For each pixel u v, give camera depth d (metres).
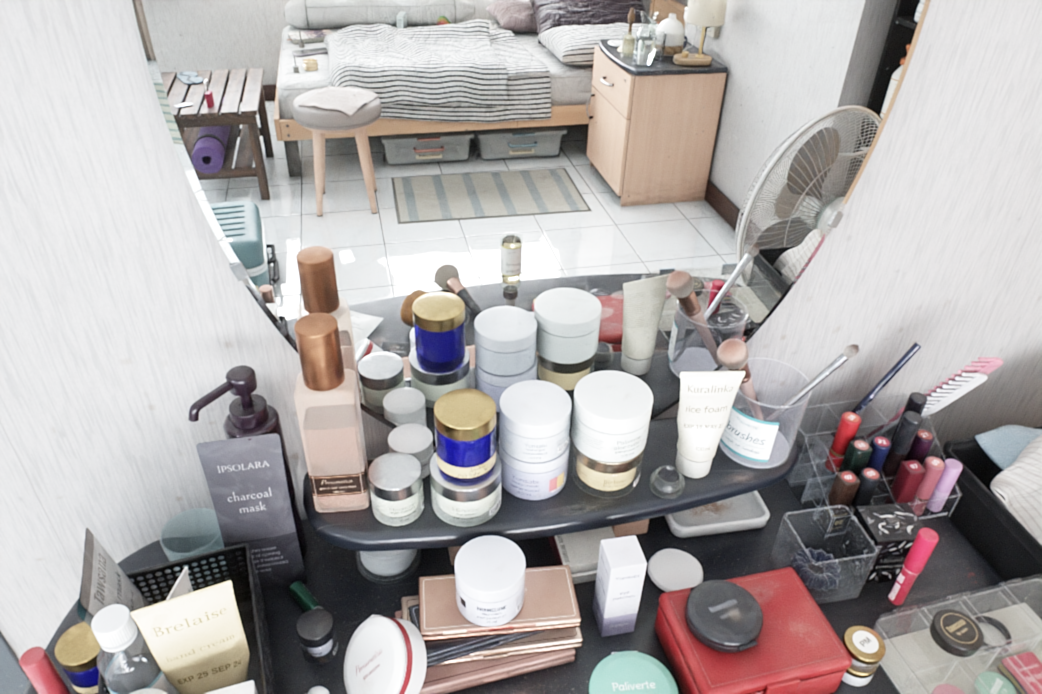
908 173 0.753
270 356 0.707
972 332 0.912
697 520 0.818
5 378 0.658
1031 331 0.936
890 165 0.742
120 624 0.528
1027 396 1.012
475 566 0.643
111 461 0.735
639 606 0.736
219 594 0.544
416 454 0.725
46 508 0.749
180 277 0.642
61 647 0.628
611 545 0.669
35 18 0.510
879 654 0.654
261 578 0.728
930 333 0.896
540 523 0.709
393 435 0.740
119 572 0.627
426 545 0.698
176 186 0.597
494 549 0.659
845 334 0.864
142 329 0.662
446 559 0.775
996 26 0.680
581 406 0.686
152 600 0.679
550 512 0.718
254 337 0.692
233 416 0.650
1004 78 0.714
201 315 0.667
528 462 0.702
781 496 0.858
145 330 0.663
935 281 0.848
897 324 0.874
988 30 0.680
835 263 0.799
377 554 0.745
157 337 0.669
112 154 0.572
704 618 0.648
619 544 0.670
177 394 0.708
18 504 0.739
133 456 0.737
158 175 0.589
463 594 0.641
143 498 0.770
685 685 0.651
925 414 0.853
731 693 0.616
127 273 0.629
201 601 0.540
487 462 0.675
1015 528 0.777
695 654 0.639
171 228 0.616
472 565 0.644
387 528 0.697
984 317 0.901
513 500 0.729
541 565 0.772
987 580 0.770
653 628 0.716
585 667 0.682
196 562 0.673
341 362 0.627
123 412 0.706
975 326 0.907
